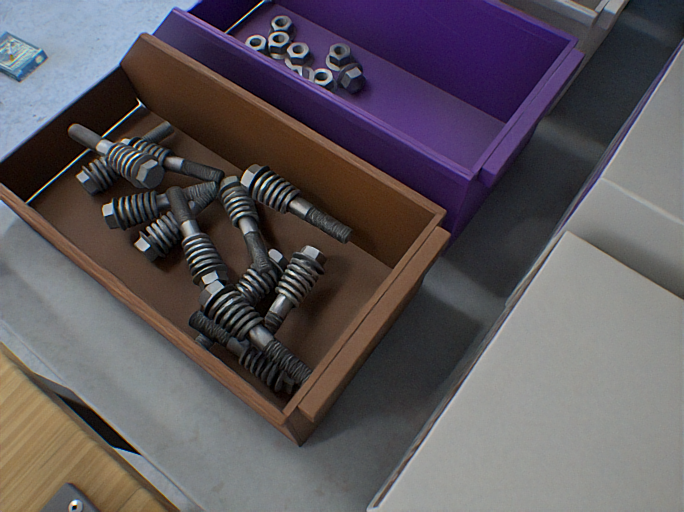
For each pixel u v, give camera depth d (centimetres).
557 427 17.1
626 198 18.9
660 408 17.3
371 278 31.1
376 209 26.9
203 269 28.3
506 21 30.0
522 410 17.3
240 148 32.0
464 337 29.9
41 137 32.0
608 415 17.2
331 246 32.1
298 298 28.3
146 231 32.7
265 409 20.0
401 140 25.5
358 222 29.4
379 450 27.3
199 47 31.2
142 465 123.7
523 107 26.2
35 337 30.2
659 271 20.6
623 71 38.6
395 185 24.3
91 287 31.5
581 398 17.5
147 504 38.1
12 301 31.2
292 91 28.5
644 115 20.2
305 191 30.8
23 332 30.3
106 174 32.7
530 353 18.2
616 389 17.6
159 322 21.5
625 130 22.3
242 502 26.2
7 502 38.2
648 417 17.2
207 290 25.6
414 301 30.8
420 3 32.9
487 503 16.1
